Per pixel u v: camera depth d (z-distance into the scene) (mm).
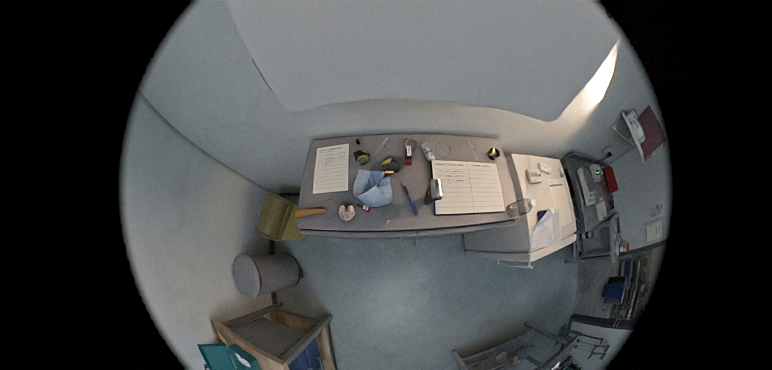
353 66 145
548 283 1138
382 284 1243
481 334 1022
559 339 419
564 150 699
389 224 540
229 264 676
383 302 1185
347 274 1264
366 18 90
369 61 141
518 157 701
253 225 1053
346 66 144
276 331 637
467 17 82
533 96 159
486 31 92
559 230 561
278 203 948
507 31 83
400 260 1317
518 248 633
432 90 184
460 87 175
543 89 140
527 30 70
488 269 1269
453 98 195
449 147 645
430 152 594
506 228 756
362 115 562
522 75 132
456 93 186
